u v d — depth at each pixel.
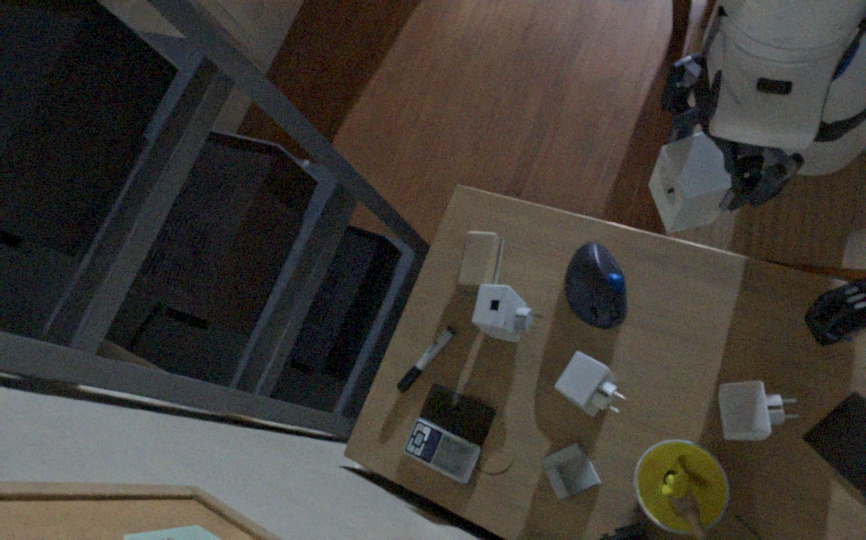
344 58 2.472
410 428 1.006
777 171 0.482
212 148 1.045
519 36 2.210
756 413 0.757
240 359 1.056
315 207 1.108
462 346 1.022
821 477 0.794
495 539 0.971
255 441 0.937
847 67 0.805
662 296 0.937
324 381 1.419
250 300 1.032
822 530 0.775
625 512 0.858
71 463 0.514
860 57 0.806
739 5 0.390
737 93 0.403
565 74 2.091
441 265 1.084
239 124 2.529
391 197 2.170
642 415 0.892
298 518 0.634
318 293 1.356
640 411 0.894
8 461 0.463
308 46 2.567
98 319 0.724
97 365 0.737
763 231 1.008
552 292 0.999
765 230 1.007
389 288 1.440
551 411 0.938
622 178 1.898
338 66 2.469
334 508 0.738
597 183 1.921
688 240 1.045
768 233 1.004
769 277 0.894
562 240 1.022
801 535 0.781
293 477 0.808
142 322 1.161
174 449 0.694
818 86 0.394
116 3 1.967
